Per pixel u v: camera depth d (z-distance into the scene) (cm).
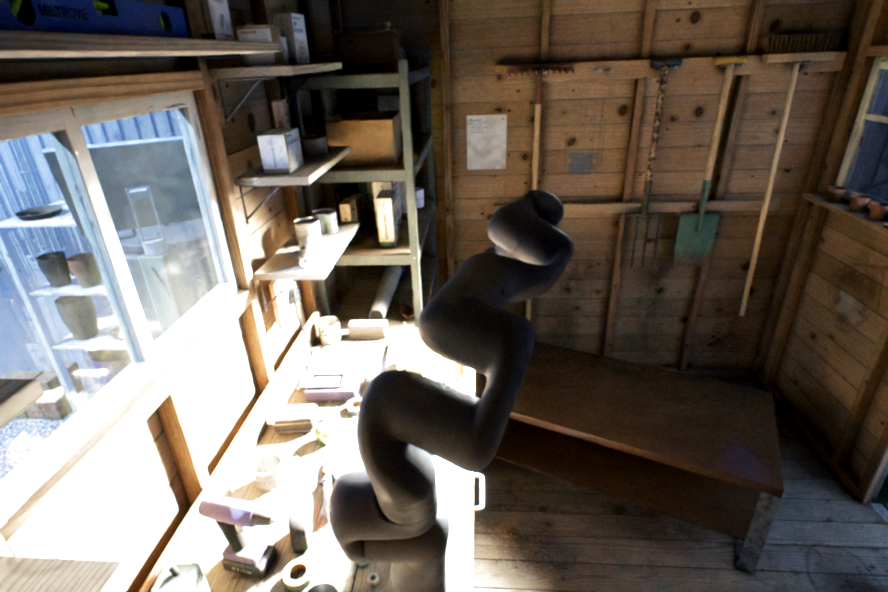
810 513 213.1
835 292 237.2
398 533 69.1
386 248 195.5
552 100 244.4
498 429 57.3
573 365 242.1
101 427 88.0
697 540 203.6
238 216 132.7
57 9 59.5
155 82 98.6
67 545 82.8
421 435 58.3
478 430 55.9
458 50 237.8
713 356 299.8
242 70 117.8
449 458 57.8
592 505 221.2
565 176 259.9
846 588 183.6
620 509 218.7
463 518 114.1
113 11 70.0
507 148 255.9
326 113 225.4
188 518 107.3
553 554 200.6
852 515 211.4
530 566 196.3
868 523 207.6
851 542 200.1
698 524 192.2
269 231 163.2
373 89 248.3
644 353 302.6
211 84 127.8
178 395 105.8
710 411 208.1
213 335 119.9
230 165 137.5
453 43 236.7
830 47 215.5
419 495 62.6
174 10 84.2
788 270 269.5
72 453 81.9
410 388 60.0
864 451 219.7
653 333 296.2
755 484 174.3
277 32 121.3
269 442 139.3
